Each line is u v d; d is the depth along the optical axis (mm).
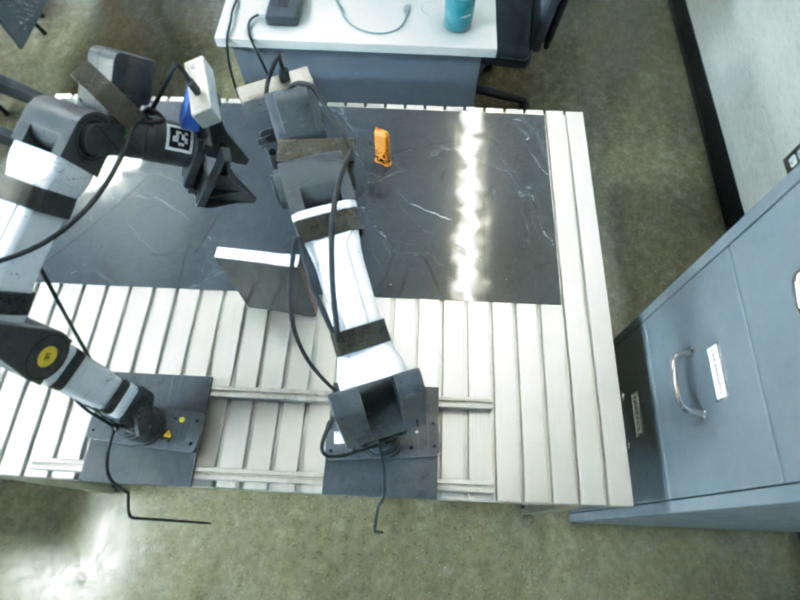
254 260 860
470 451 937
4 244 517
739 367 780
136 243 1114
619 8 2532
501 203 1164
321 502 1569
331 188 518
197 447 909
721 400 818
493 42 1360
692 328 919
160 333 1028
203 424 924
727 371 810
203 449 934
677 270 1916
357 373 486
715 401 837
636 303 1857
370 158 1215
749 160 1887
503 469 924
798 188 674
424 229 1134
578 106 2255
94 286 1071
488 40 1363
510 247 1116
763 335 729
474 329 1037
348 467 898
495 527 1543
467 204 1162
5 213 521
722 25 2096
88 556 1500
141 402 814
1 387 988
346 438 523
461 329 1037
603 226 1994
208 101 587
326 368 1000
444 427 955
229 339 1024
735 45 2001
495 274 1088
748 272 770
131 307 1051
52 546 1509
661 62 2376
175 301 1069
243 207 1155
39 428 959
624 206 2034
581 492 909
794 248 676
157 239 1118
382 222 1141
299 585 1474
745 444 756
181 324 1037
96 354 1008
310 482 893
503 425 957
